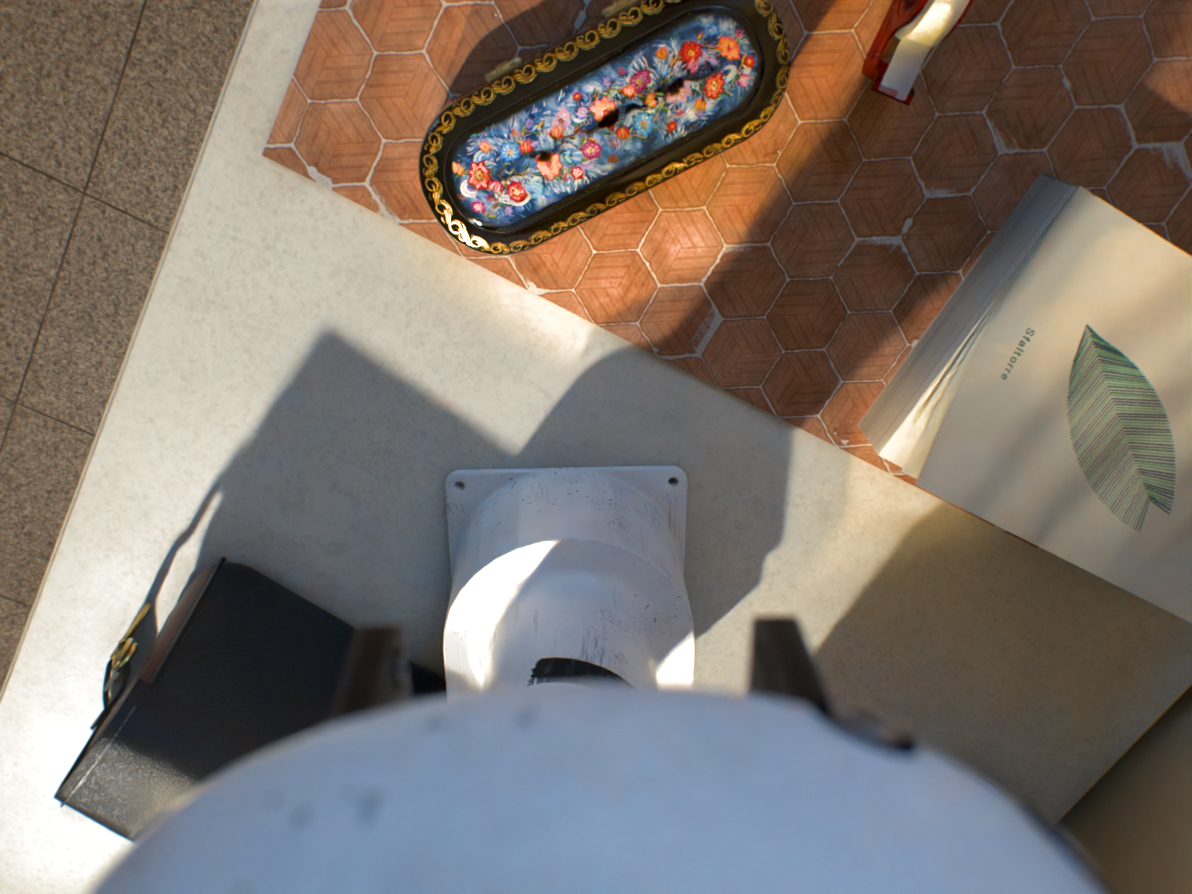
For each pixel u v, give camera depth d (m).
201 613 0.486
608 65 0.406
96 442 0.506
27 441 1.321
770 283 0.478
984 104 0.446
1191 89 0.446
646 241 0.467
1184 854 0.568
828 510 0.535
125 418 0.500
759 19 0.401
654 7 0.399
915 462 0.452
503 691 0.063
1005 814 0.060
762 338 0.490
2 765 0.592
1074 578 0.559
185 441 0.507
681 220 0.464
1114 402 0.458
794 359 0.495
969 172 0.458
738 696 0.063
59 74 1.130
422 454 0.514
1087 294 0.442
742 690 0.585
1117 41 0.436
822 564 0.550
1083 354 0.450
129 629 0.517
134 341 0.484
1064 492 0.460
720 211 0.462
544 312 0.483
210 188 0.453
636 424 0.510
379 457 0.514
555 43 0.429
